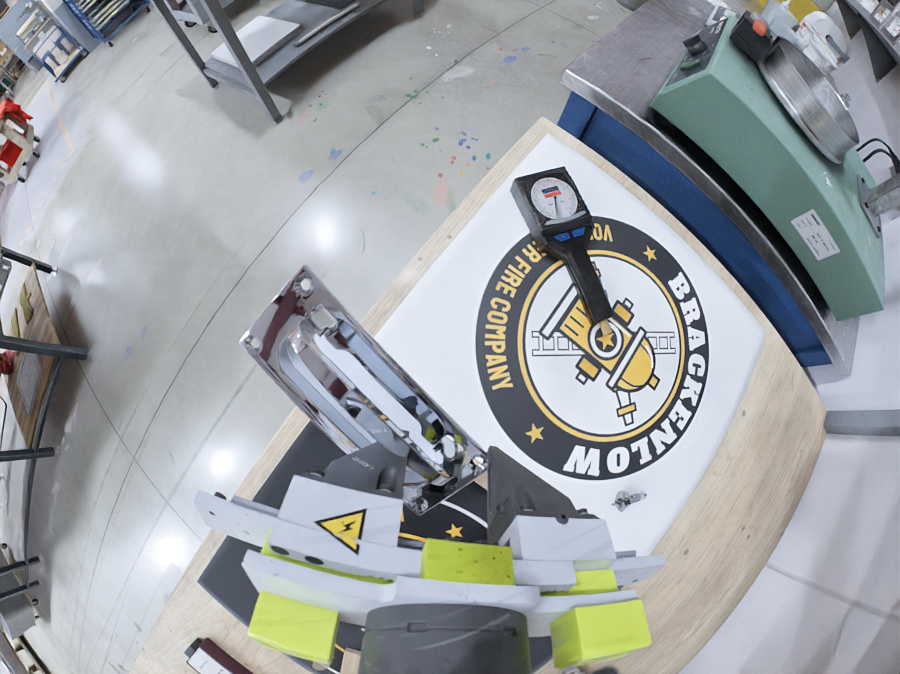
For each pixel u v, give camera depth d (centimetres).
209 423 121.0
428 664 6.7
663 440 33.4
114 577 106.9
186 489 116.9
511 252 36.2
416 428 20.0
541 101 140.7
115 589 105.5
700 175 36.9
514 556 11.6
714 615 29.6
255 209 133.0
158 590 108.1
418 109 139.4
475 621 7.9
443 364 34.7
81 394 121.3
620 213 37.0
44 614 88.8
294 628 8.6
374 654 7.4
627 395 34.1
